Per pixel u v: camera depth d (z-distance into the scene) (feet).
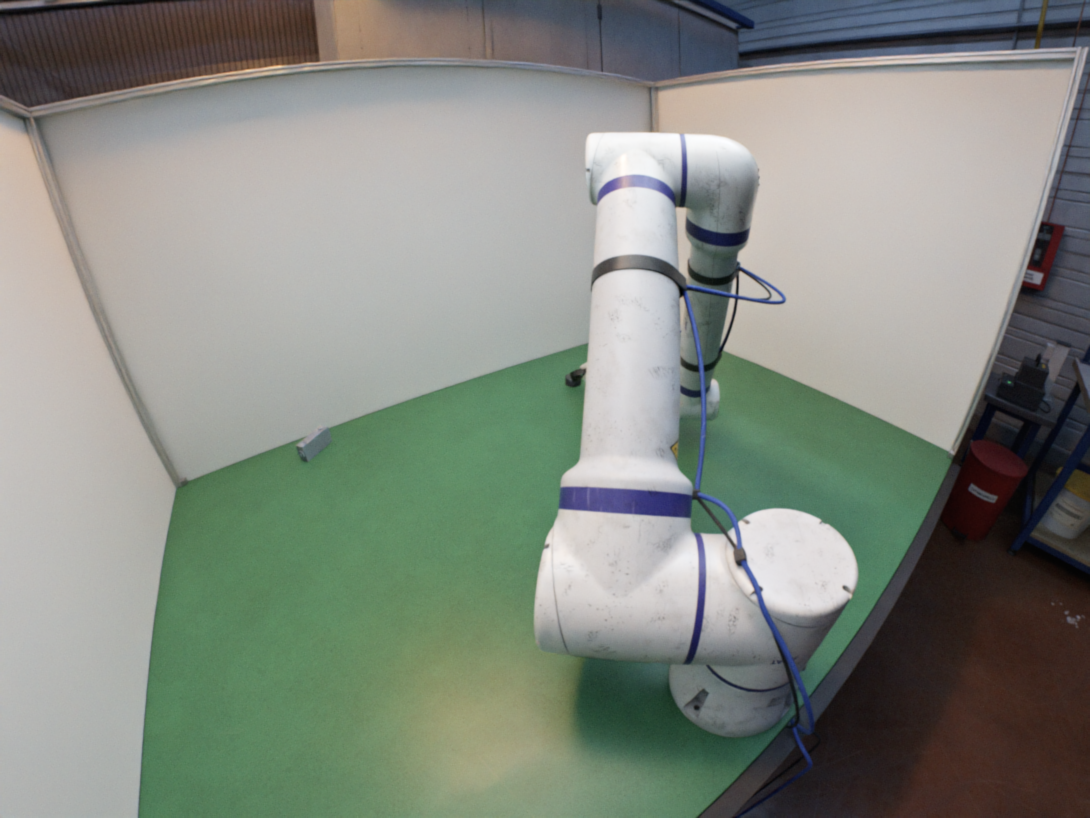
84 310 2.251
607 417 1.598
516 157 4.042
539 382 4.723
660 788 1.419
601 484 1.481
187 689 1.713
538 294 4.923
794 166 3.573
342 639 2.116
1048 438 5.140
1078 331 5.301
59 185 1.932
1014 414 4.937
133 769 1.261
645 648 1.364
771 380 4.539
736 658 1.325
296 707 1.731
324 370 3.883
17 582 1.104
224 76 2.268
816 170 3.402
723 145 1.744
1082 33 3.602
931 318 2.994
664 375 1.613
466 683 1.920
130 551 2.113
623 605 1.367
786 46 7.711
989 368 2.621
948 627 4.013
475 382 4.812
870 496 2.815
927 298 2.969
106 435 2.250
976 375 2.775
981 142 2.129
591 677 1.929
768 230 4.138
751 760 1.460
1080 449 3.627
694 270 2.377
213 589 2.345
